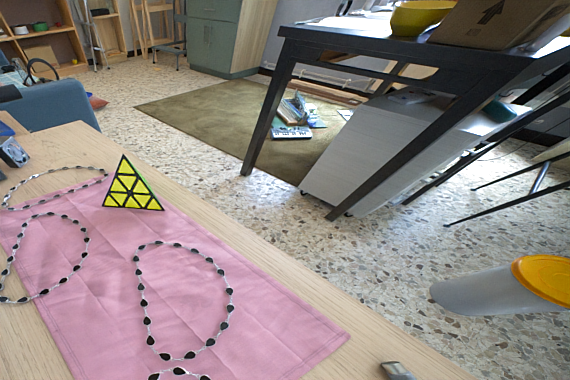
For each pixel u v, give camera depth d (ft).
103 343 0.630
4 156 1.106
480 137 2.222
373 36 2.045
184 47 9.818
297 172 4.709
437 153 2.490
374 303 3.008
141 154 5.460
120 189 0.873
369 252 3.492
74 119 3.701
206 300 0.693
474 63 1.739
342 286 3.174
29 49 8.118
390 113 2.557
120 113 6.898
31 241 0.870
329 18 2.534
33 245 0.857
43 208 0.981
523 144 4.963
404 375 0.518
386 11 2.649
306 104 6.204
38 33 7.854
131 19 9.192
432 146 2.482
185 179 4.796
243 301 0.685
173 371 0.569
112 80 8.706
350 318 0.645
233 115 6.391
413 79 2.122
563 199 3.967
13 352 0.631
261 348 0.605
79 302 0.708
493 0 1.552
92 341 0.635
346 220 3.904
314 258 3.472
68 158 1.221
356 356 0.586
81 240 0.861
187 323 0.653
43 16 8.087
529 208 3.879
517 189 4.167
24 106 3.217
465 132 2.240
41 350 0.631
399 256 3.424
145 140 5.853
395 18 1.924
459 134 2.278
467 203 4.014
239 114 6.421
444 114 2.110
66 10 7.820
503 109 2.257
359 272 3.293
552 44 1.694
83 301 0.709
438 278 3.181
